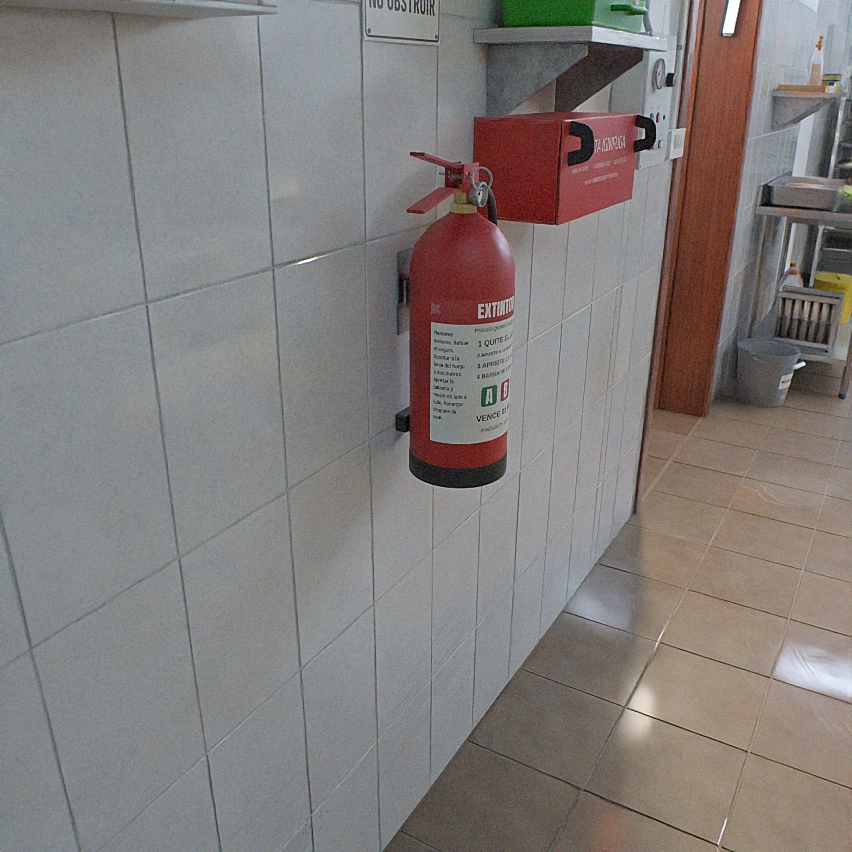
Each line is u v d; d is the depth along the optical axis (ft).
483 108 4.505
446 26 4.010
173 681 3.253
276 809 4.117
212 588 3.348
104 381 2.667
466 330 3.804
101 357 2.637
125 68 2.487
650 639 7.474
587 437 7.442
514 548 6.370
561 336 6.321
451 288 3.737
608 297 7.145
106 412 2.699
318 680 4.219
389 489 4.458
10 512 2.456
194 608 3.277
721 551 8.871
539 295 5.758
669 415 12.491
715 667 7.105
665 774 5.990
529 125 4.280
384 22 3.550
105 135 2.476
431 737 5.694
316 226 3.455
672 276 11.911
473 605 5.865
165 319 2.839
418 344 3.949
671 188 8.190
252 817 3.940
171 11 2.393
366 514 4.306
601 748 6.233
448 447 4.047
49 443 2.530
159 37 2.570
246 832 3.920
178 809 3.435
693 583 8.303
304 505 3.798
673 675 7.011
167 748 3.299
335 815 4.685
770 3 10.840
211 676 3.457
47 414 2.503
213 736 3.552
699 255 11.657
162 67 2.605
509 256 3.824
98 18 2.368
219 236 2.983
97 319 2.595
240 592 3.513
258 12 2.459
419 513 4.828
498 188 4.489
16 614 2.545
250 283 3.175
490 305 3.790
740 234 12.173
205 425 3.121
